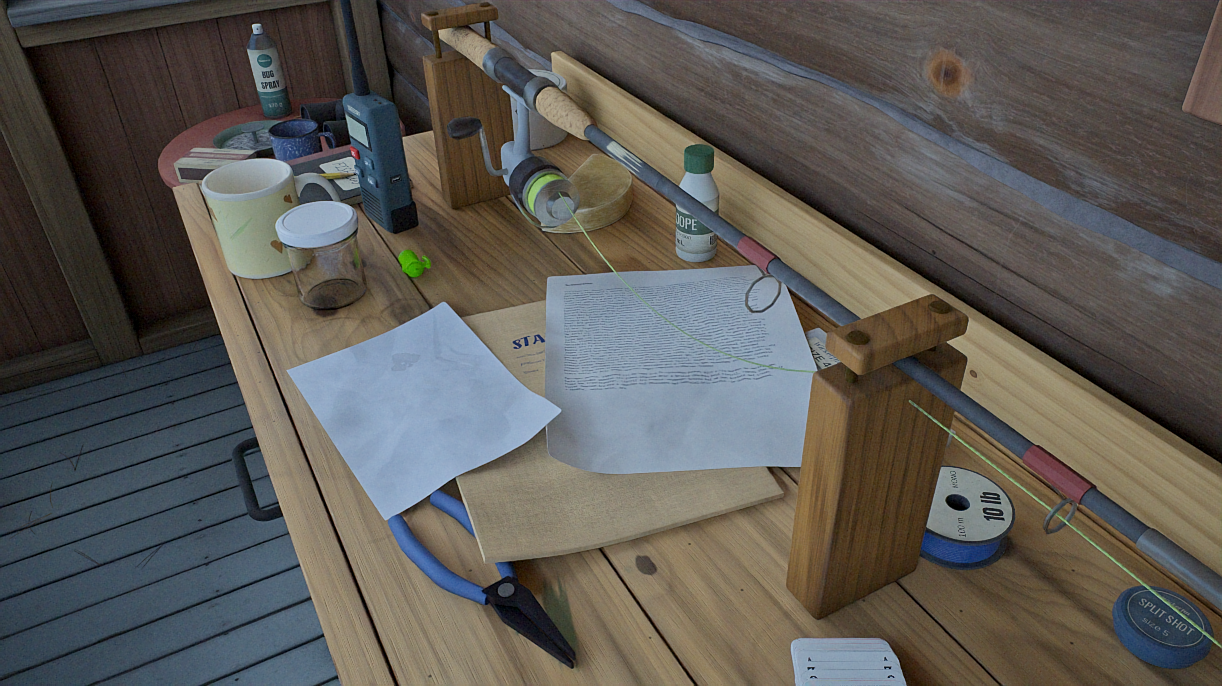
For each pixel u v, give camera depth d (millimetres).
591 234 946
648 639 543
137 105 1958
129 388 2072
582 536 601
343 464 673
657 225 958
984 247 688
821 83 822
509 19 1389
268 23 1999
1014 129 635
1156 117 540
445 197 1006
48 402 2039
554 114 743
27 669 1481
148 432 1947
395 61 2049
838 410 462
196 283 2216
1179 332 572
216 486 1808
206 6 1864
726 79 935
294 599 1576
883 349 446
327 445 690
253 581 1612
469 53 878
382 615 562
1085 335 631
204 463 1862
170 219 2111
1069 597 560
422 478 651
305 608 1560
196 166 1610
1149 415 608
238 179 902
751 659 530
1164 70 531
